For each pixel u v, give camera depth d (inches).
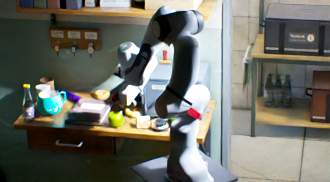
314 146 218.84
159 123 152.01
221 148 169.44
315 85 218.90
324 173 205.26
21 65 171.10
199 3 153.16
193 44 126.35
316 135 224.82
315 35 210.35
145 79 139.86
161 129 151.78
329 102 217.50
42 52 168.91
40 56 169.37
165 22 126.21
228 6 156.61
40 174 180.99
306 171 206.38
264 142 221.53
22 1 153.99
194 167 133.66
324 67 231.57
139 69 137.40
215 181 135.25
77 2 151.81
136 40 163.64
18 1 154.03
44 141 157.32
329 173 205.21
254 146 219.48
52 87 167.87
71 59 168.22
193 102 131.74
